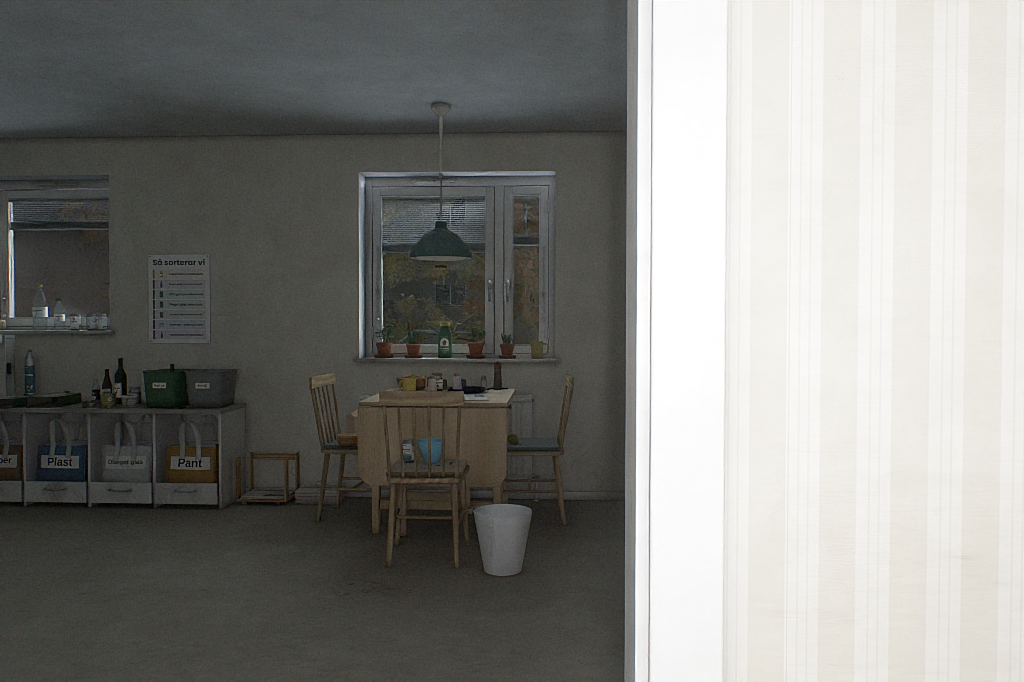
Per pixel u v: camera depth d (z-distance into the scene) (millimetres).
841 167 615
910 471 617
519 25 3367
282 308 5423
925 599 619
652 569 618
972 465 614
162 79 4135
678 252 611
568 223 5302
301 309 5416
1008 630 616
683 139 609
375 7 3174
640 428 627
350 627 3126
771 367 621
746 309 621
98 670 2742
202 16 3270
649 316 624
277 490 5355
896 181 613
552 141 5296
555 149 5296
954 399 614
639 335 625
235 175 5420
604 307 5302
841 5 612
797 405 621
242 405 5381
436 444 4092
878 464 618
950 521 616
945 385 614
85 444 5407
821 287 617
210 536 4426
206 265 5440
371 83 4201
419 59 3811
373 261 5567
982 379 612
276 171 5403
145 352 5483
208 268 5440
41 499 5115
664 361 614
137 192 5460
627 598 702
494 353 5607
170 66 3921
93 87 4279
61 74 4052
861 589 621
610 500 5313
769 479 623
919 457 616
